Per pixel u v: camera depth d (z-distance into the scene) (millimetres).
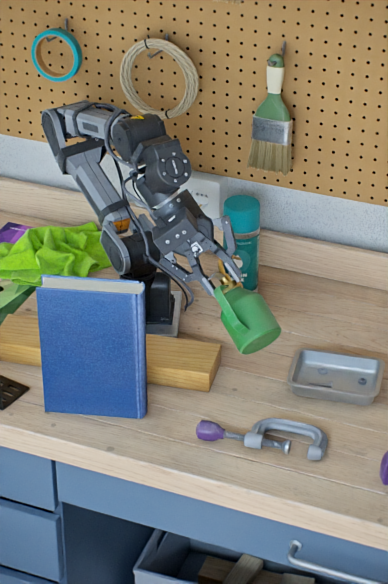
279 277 2508
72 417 2152
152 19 2397
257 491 2001
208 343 2260
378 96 2304
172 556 2788
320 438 2072
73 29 2471
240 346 2160
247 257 2403
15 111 2614
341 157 2390
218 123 2453
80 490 2165
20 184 2673
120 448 2086
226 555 2883
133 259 2279
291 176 2449
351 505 1975
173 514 2111
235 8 2324
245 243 2386
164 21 2390
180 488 2054
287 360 2284
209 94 2429
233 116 2433
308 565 2001
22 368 2265
